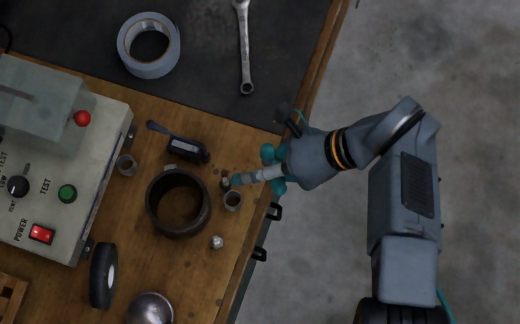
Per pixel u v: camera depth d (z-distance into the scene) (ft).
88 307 4.617
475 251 7.138
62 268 4.674
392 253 2.890
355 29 7.594
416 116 3.325
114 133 4.497
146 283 4.582
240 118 4.628
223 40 4.713
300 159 3.664
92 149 4.505
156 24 4.689
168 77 4.733
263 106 4.618
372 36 7.558
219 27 4.728
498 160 7.215
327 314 7.269
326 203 7.409
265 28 4.681
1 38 4.945
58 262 4.683
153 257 4.596
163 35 4.775
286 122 3.637
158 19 4.638
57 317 4.638
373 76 7.504
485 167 7.225
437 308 2.824
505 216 7.138
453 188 7.244
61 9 4.904
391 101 7.444
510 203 7.147
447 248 7.180
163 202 4.632
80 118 4.190
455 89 7.365
